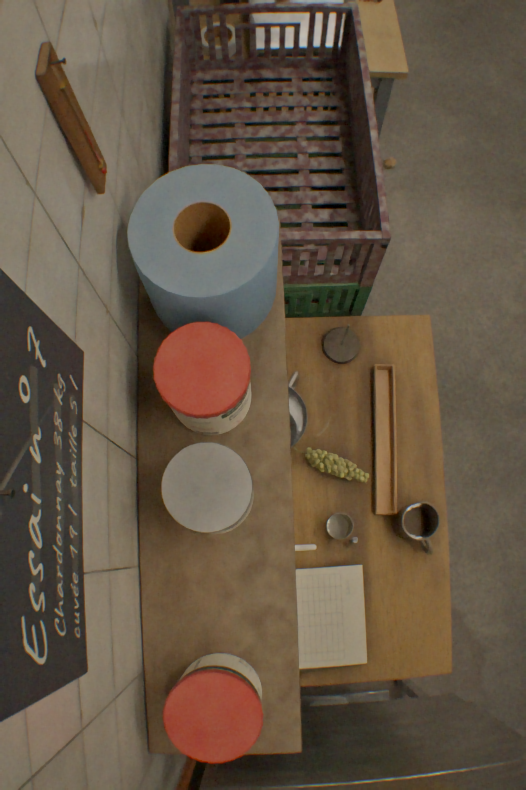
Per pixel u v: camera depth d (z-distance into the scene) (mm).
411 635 1373
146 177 1129
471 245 2498
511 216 2528
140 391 997
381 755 1193
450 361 2396
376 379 1469
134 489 950
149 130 1159
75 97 601
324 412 1482
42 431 513
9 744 399
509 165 2581
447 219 2522
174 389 828
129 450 928
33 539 475
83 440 682
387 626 1378
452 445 2329
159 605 928
